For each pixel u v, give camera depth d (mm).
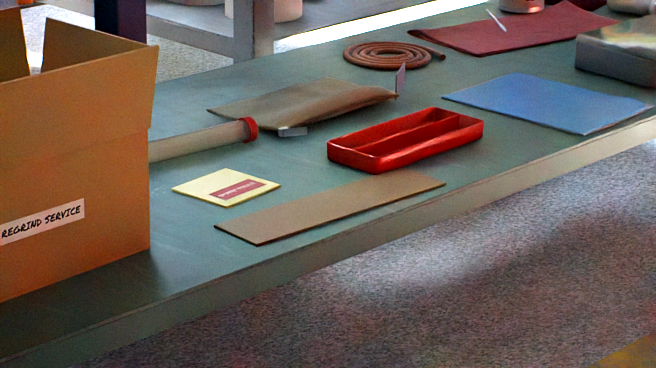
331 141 1664
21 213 1307
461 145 1718
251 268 1399
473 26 2191
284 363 1708
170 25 2283
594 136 1756
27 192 1306
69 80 1291
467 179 1617
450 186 1597
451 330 1793
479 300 1872
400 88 1892
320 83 1915
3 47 1462
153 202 1538
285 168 1638
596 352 1748
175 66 2778
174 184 1587
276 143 1712
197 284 1357
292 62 2013
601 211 2155
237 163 1649
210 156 1668
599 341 1774
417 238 2050
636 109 1840
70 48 1453
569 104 1854
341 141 1676
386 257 1989
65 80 1287
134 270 1382
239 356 1721
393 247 2020
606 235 2073
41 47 2878
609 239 2060
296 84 1906
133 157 1387
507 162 1669
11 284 1317
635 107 1848
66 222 1346
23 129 1275
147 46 1385
